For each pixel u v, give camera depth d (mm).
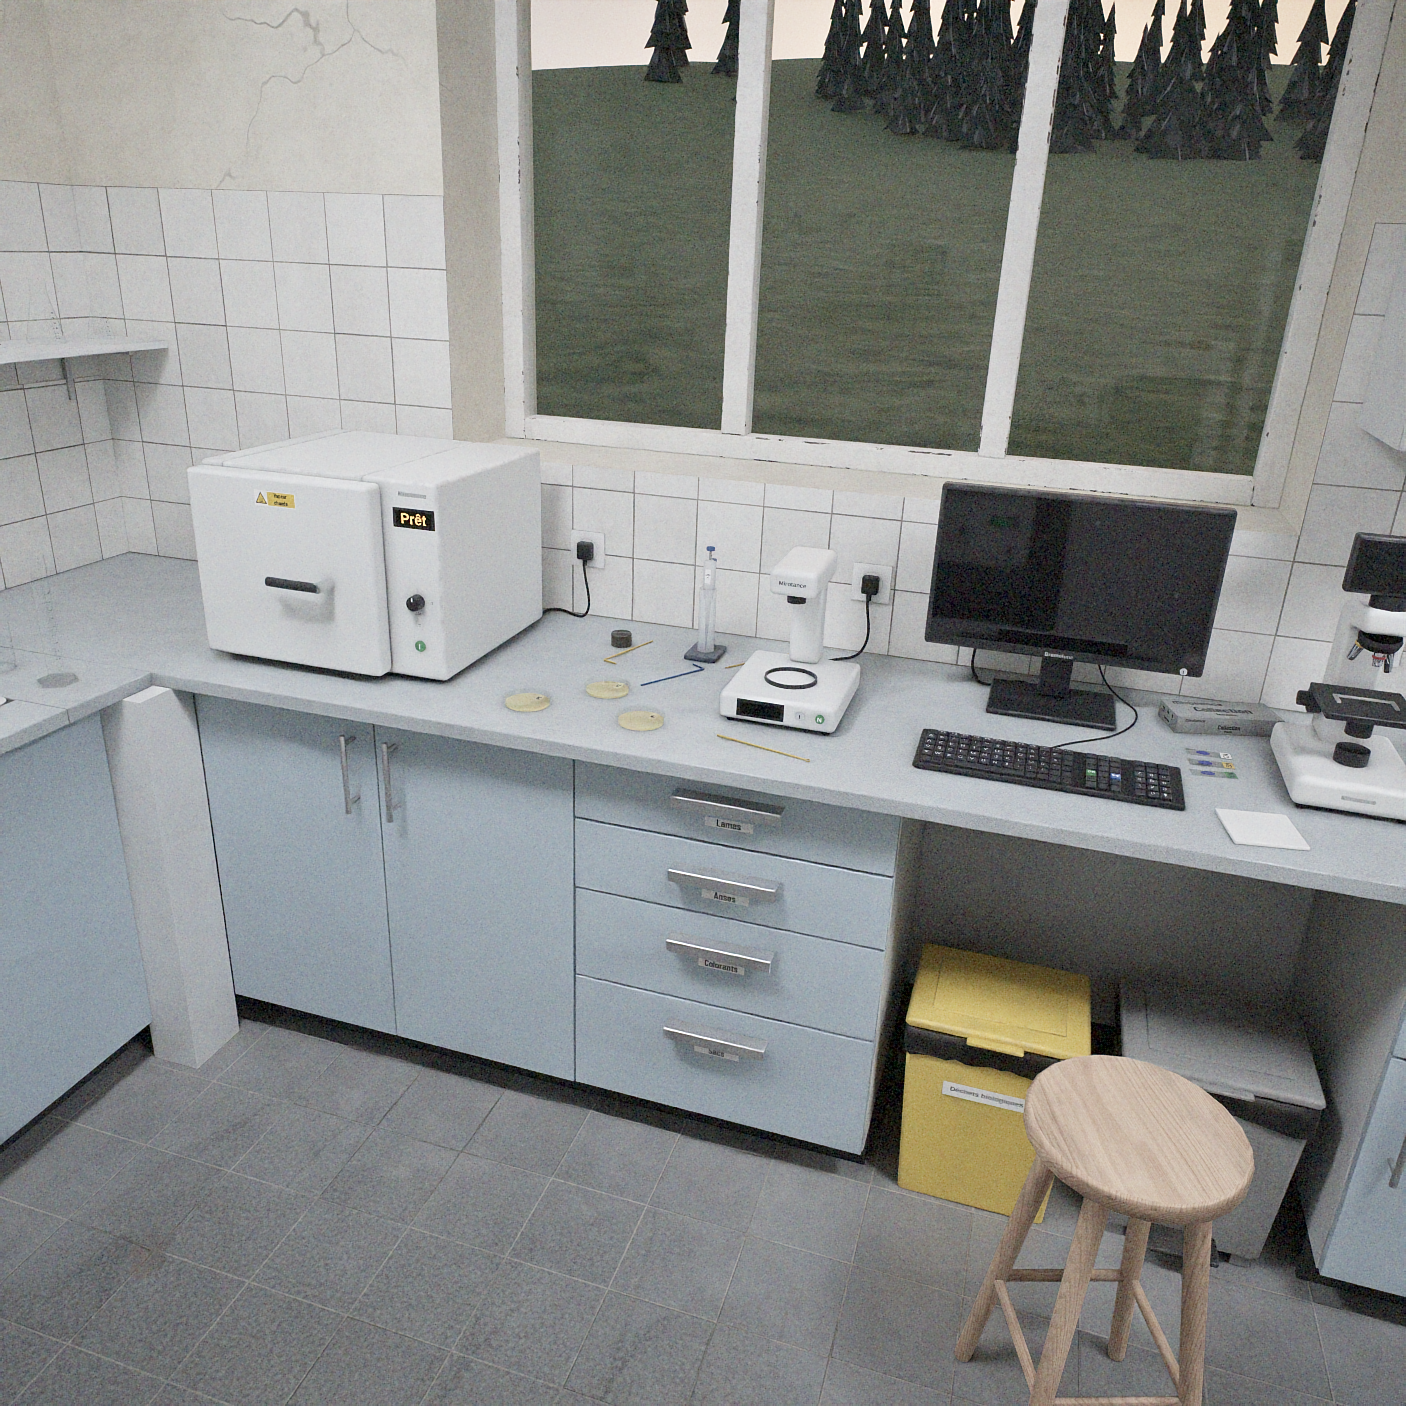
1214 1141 1537
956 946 2643
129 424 2905
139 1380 1819
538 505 2496
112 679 2195
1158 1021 2086
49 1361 1843
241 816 2382
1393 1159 1851
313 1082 2468
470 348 2647
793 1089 2181
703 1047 2170
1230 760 2031
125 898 2347
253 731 2290
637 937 2171
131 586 2760
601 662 2383
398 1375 1843
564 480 2585
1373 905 1978
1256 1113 1952
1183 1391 1607
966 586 2202
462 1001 2370
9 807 2039
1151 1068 1672
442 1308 1961
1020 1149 2119
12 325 2619
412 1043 2583
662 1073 2269
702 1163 2292
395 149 2439
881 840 1938
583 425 2801
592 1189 2218
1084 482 2487
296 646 2232
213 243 2652
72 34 2579
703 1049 2215
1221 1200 1446
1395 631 1797
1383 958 1889
